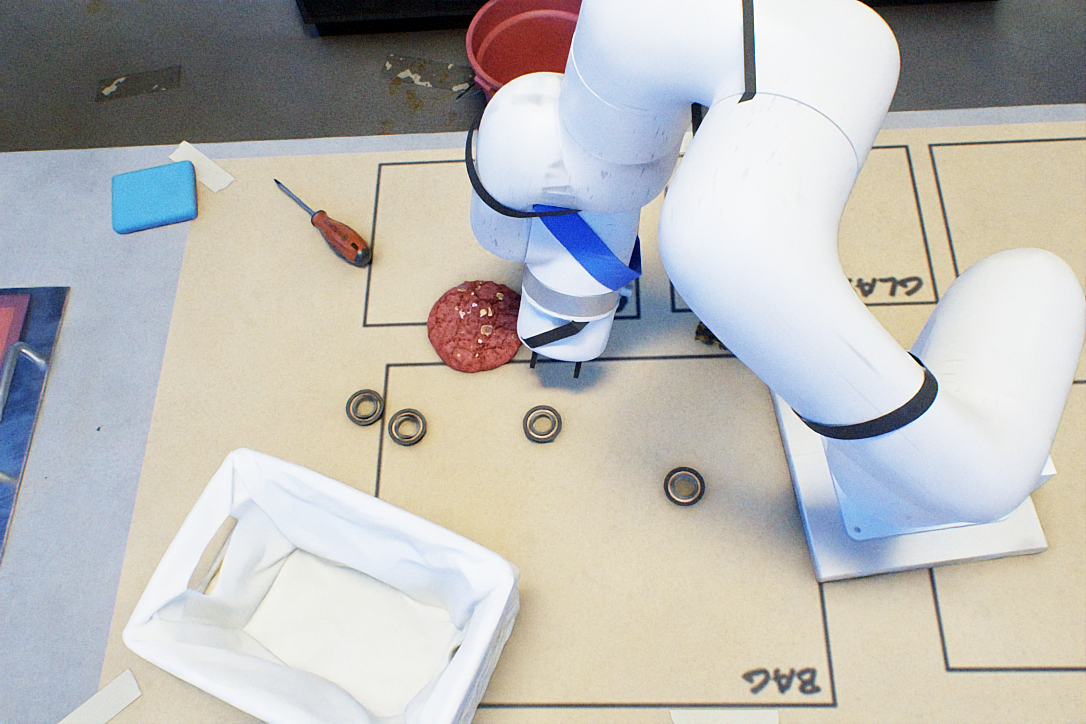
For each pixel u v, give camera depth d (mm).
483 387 853
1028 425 495
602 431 826
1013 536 745
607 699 730
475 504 806
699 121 508
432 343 867
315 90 2206
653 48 459
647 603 759
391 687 732
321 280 915
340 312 898
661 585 765
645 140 527
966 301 540
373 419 839
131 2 2379
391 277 910
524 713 731
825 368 440
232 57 2271
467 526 798
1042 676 714
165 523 820
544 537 789
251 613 745
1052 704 705
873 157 927
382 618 758
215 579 708
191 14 2344
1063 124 926
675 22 450
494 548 788
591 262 674
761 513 784
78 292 932
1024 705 706
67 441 863
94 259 948
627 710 726
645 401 835
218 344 893
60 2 2398
